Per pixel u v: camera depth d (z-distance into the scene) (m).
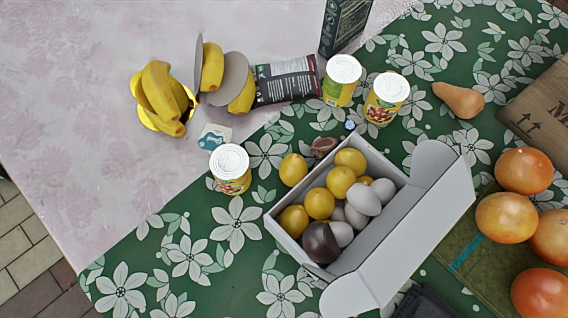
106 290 0.710
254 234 0.754
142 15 0.982
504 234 0.678
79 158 0.819
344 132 0.847
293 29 0.966
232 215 0.769
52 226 0.759
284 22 0.975
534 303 0.627
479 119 0.861
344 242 0.643
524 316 0.649
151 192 0.789
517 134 0.839
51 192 0.788
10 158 0.818
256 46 0.944
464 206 0.556
